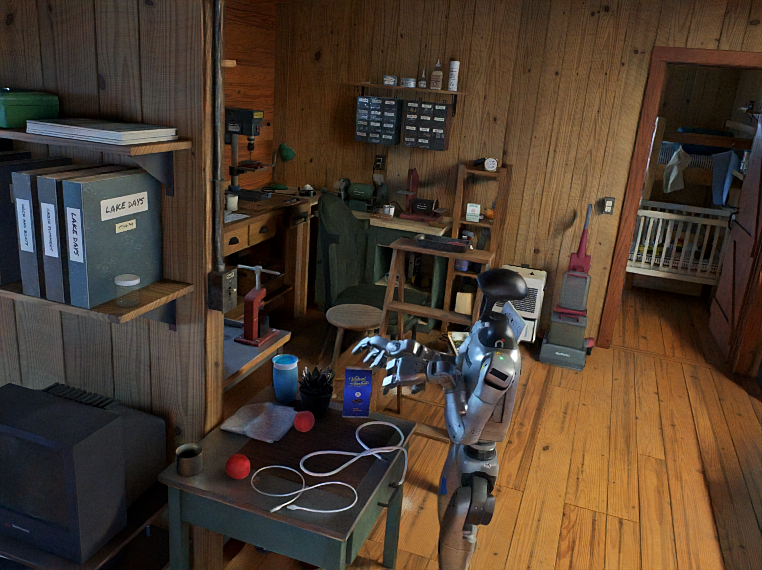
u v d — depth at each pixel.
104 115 1.693
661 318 5.503
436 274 4.625
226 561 2.439
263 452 1.773
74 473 1.466
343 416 1.984
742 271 4.616
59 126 1.483
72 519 1.511
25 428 1.498
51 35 1.685
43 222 1.489
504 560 2.560
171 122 1.629
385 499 1.795
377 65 4.804
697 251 5.667
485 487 1.813
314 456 1.774
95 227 1.486
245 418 1.908
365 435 1.897
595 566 2.568
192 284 1.731
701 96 7.370
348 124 5.001
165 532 1.962
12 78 1.766
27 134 1.508
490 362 1.643
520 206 4.714
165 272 1.759
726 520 2.915
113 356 1.905
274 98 5.157
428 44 4.639
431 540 2.638
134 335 1.856
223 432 1.857
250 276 4.406
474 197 4.813
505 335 1.744
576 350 4.419
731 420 3.837
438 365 1.748
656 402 3.985
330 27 4.851
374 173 5.033
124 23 1.601
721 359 4.731
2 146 1.805
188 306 1.762
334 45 4.877
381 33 4.733
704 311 5.776
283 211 4.309
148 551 1.882
